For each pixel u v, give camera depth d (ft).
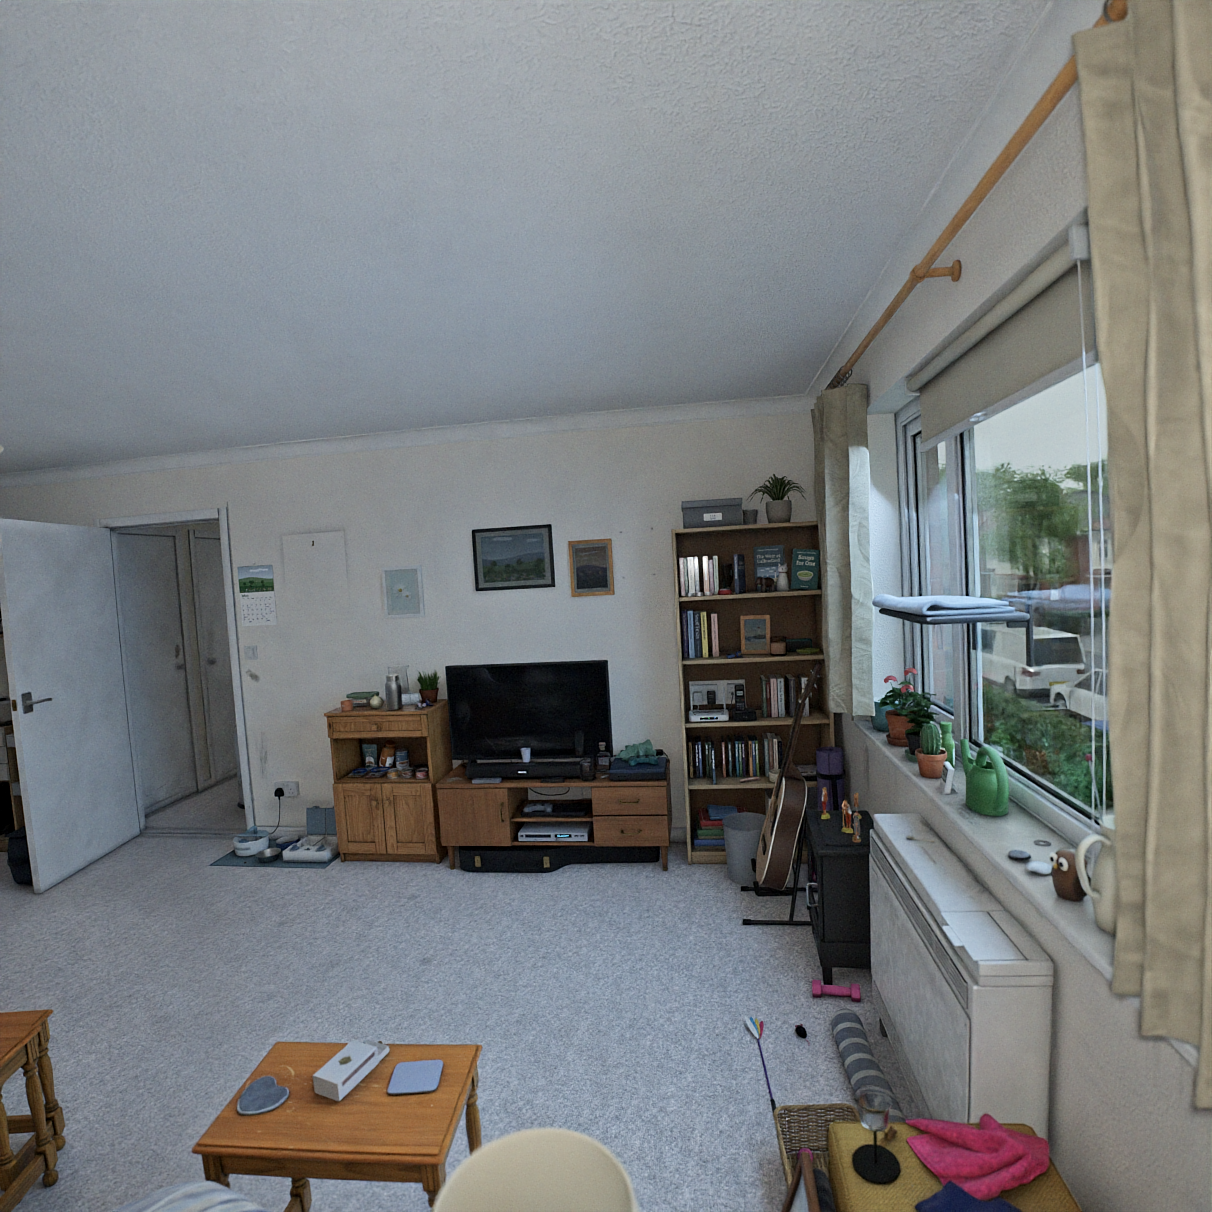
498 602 12.411
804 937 8.751
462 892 10.619
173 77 3.414
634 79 3.713
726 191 4.941
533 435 12.129
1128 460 2.673
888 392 7.554
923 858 5.857
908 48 3.536
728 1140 5.620
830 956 7.660
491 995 7.893
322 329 7.160
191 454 12.901
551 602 12.278
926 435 6.747
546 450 12.126
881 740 7.998
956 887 5.294
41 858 11.092
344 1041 7.158
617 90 3.797
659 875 10.851
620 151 4.387
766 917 9.327
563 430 12.038
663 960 8.437
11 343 6.777
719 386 10.490
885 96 3.932
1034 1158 3.716
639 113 4.011
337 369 8.537
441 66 3.520
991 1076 4.294
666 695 12.096
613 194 4.907
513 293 6.576
